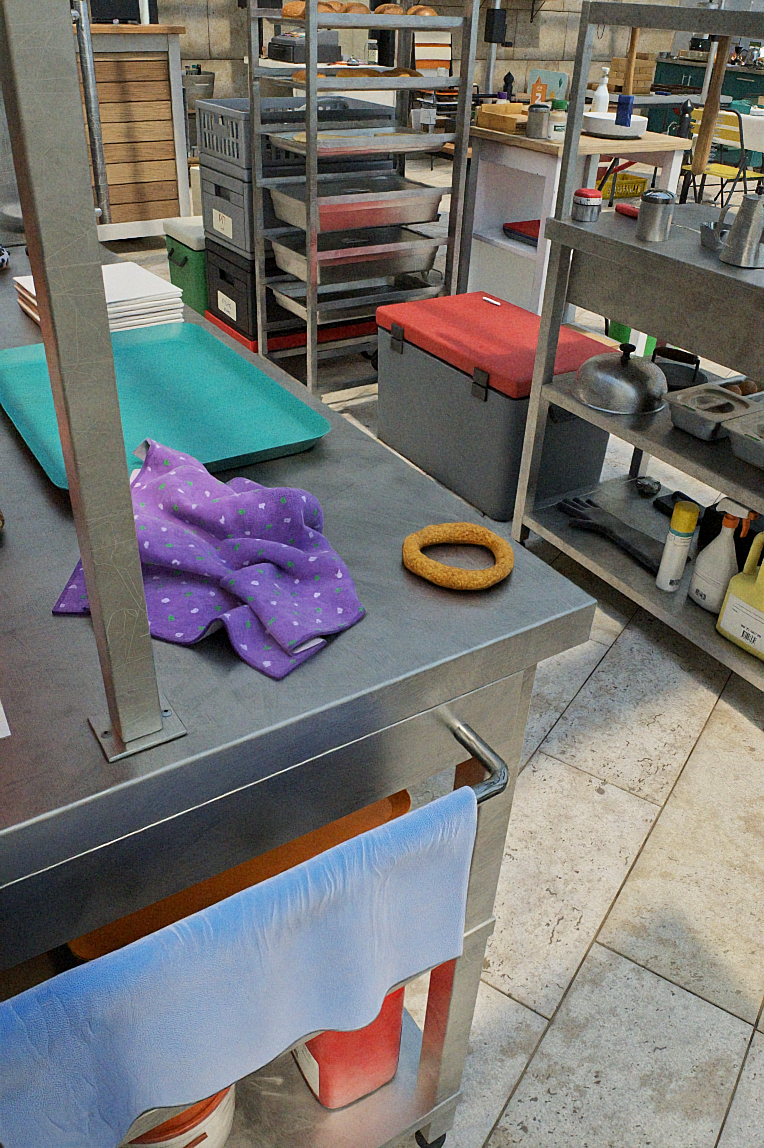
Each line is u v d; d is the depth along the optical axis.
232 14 6.410
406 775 0.632
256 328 3.196
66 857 0.491
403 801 0.957
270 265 3.103
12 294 1.217
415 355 2.622
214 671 0.571
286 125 2.793
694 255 1.721
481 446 2.476
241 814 0.554
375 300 2.902
